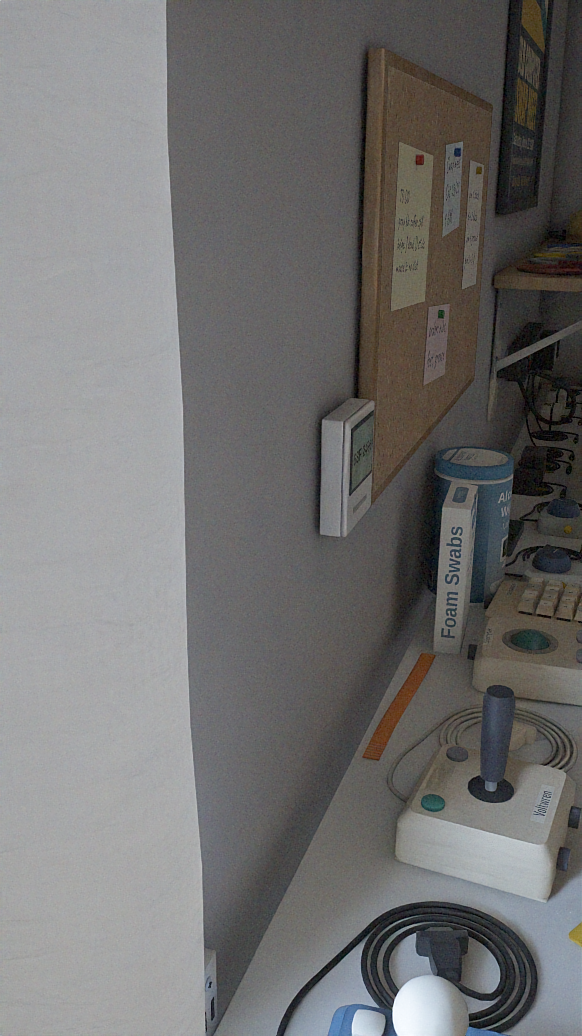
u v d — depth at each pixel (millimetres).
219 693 513
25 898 128
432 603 1045
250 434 512
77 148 101
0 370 105
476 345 1169
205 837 518
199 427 447
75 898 131
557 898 615
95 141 102
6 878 127
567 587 1002
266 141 484
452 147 872
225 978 580
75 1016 137
